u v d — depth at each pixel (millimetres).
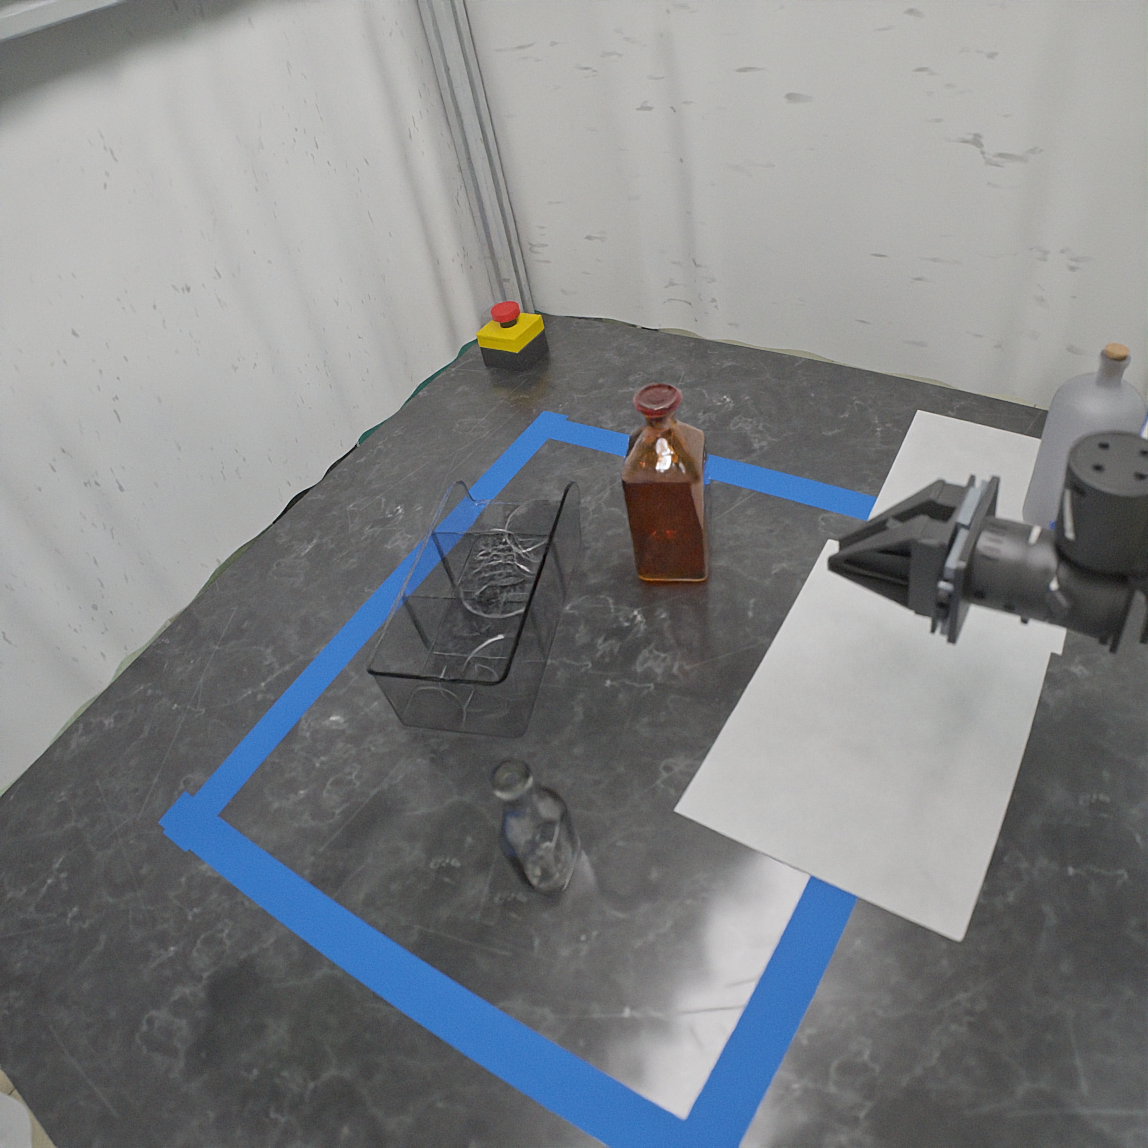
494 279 1126
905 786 567
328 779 670
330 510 934
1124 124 607
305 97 786
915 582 506
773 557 754
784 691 648
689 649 697
